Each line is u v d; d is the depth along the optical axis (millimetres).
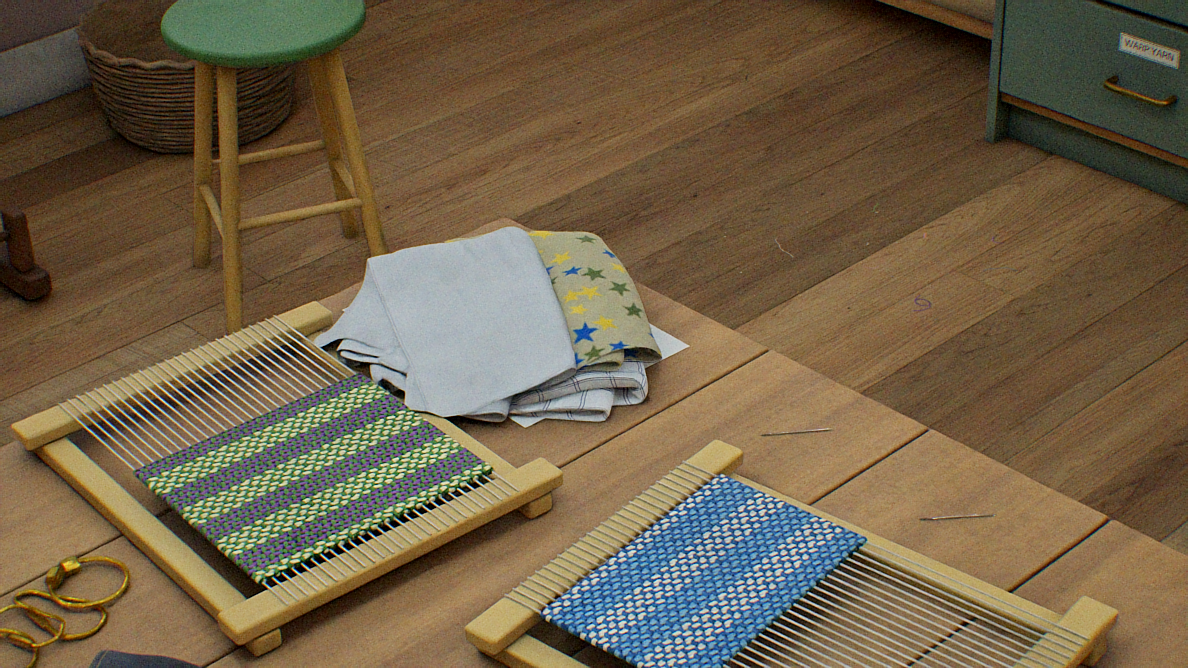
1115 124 3535
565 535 1590
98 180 3734
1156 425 2998
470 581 1547
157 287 3409
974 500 1613
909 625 1490
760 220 3541
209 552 1585
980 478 1636
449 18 4295
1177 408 3033
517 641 1463
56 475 1676
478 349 1743
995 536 1574
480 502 1578
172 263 3475
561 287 1815
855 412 1718
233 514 1568
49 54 3983
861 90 3954
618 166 3721
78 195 3688
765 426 1705
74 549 1593
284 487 1595
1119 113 3521
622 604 1466
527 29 4238
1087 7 3487
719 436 1695
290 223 3579
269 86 3788
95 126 3919
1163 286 3321
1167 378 3100
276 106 3836
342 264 3456
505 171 3718
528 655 1450
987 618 1488
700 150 3765
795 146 3767
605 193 3638
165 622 1517
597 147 3786
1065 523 1585
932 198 3588
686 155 3750
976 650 1466
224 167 3148
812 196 3607
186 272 3448
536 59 4114
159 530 1584
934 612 1502
